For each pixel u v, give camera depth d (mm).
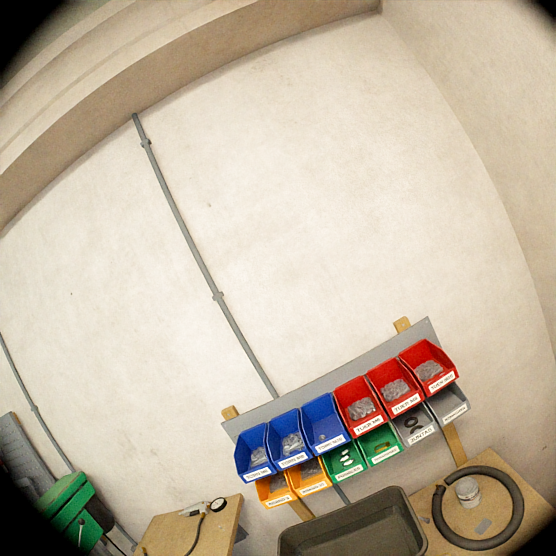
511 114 652
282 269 888
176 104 871
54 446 868
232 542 669
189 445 897
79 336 883
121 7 580
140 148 873
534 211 757
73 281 879
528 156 675
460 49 673
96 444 893
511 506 601
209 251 884
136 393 890
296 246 887
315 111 878
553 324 860
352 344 896
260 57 871
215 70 870
